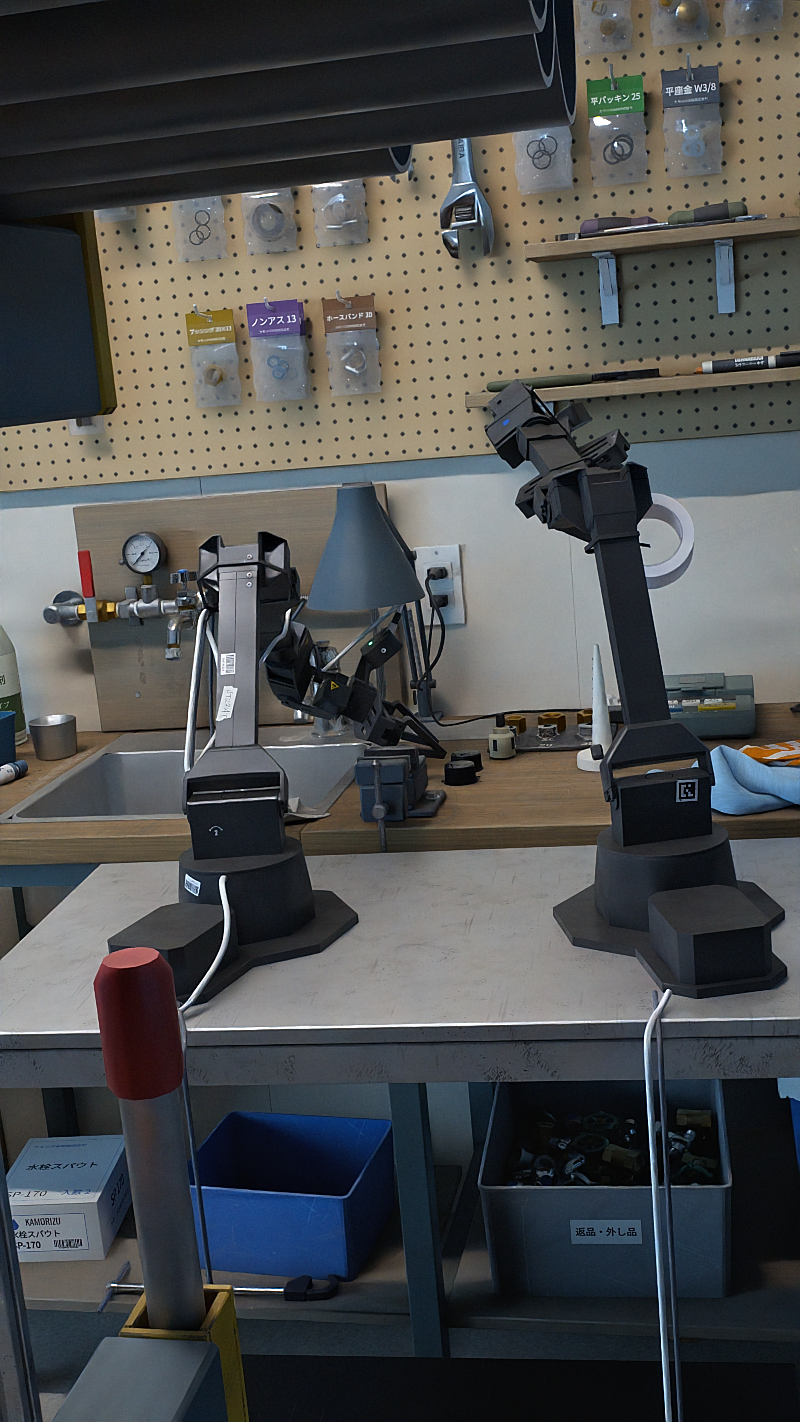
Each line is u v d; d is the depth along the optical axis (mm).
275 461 2378
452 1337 2298
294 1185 2375
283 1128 2363
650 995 1344
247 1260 2180
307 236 2294
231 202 2305
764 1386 1739
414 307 2285
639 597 1517
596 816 1833
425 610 2401
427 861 1761
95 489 2472
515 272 2246
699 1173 2185
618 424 2264
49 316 410
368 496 2009
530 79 265
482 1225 2253
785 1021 1277
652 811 1481
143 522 2432
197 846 1560
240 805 1548
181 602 2322
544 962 1438
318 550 2386
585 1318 2015
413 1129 1974
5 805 2126
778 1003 1304
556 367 2264
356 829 1869
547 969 1421
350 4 214
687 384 2136
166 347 2373
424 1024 1327
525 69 261
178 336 2365
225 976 1449
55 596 2526
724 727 2119
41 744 2360
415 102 274
